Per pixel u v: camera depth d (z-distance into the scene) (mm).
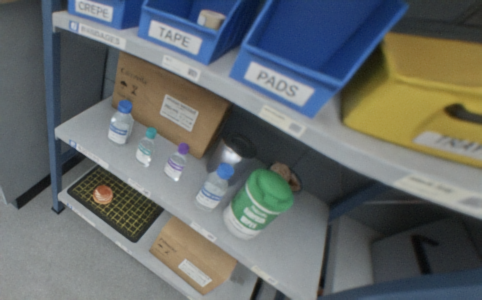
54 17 504
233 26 389
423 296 350
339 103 384
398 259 525
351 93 359
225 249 591
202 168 727
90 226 1126
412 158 294
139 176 682
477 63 393
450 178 272
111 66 999
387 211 632
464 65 399
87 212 1002
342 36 404
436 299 343
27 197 1140
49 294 928
